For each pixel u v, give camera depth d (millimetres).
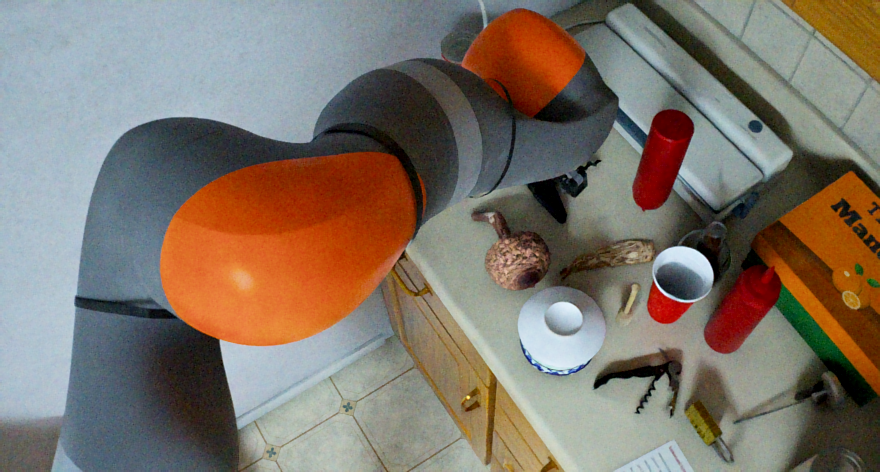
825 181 1118
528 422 1046
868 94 979
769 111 1161
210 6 897
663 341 994
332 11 1023
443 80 605
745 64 1158
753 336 992
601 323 927
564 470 940
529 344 916
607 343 996
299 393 1904
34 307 1102
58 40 802
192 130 475
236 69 1000
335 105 578
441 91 595
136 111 950
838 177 1092
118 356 477
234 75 1006
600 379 956
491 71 712
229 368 1615
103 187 486
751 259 1016
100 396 469
